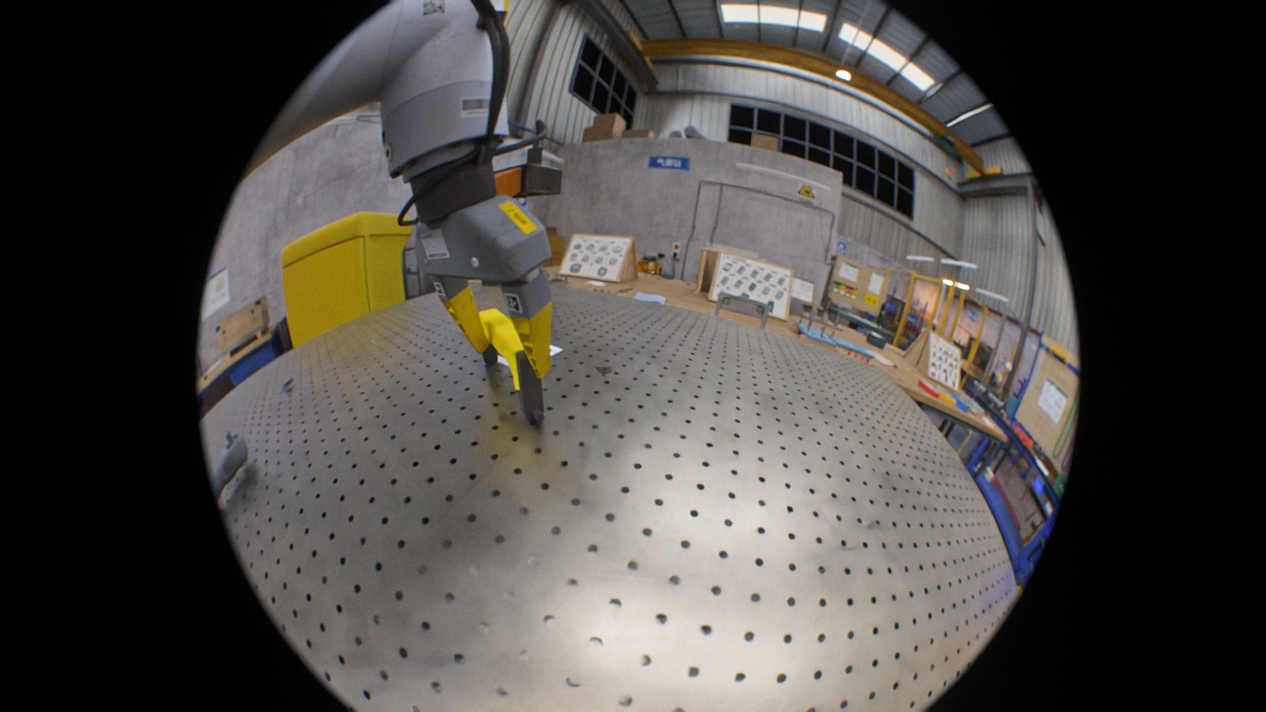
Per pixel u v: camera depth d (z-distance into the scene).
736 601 0.097
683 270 3.222
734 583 0.107
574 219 3.721
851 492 0.163
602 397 0.263
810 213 2.512
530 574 0.101
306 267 0.445
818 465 0.197
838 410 0.292
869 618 0.061
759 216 2.813
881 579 0.083
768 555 0.122
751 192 2.704
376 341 0.303
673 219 3.246
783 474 0.187
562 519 0.137
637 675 0.060
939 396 0.670
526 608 0.083
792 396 0.314
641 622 0.087
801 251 2.789
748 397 0.298
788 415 0.270
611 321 0.497
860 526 0.130
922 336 1.006
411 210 1.665
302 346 0.228
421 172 0.071
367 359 0.249
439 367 0.267
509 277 0.117
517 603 0.084
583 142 3.228
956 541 0.071
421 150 0.059
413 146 0.055
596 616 0.087
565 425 0.217
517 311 0.143
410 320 0.407
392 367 0.246
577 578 0.105
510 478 0.157
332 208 0.766
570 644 0.071
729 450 0.212
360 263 0.666
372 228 0.690
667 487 0.171
